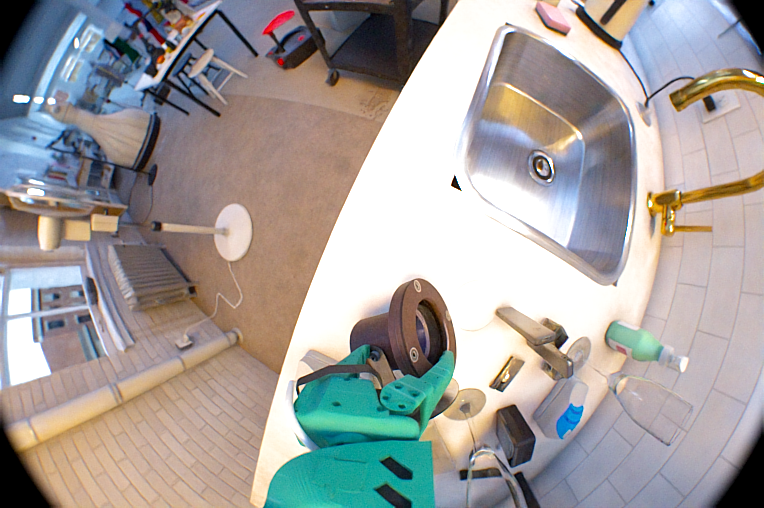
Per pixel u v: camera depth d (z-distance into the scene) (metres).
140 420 0.301
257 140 1.281
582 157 0.379
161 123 1.505
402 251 0.258
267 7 1.371
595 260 0.279
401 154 0.259
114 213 1.163
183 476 0.242
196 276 1.337
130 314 0.721
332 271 0.266
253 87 1.309
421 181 0.256
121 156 1.120
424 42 0.968
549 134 0.392
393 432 0.072
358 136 1.199
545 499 0.140
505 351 0.241
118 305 0.672
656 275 0.193
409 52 0.764
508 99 0.404
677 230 0.129
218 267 1.304
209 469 0.358
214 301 1.310
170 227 0.749
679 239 0.143
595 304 0.223
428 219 0.255
